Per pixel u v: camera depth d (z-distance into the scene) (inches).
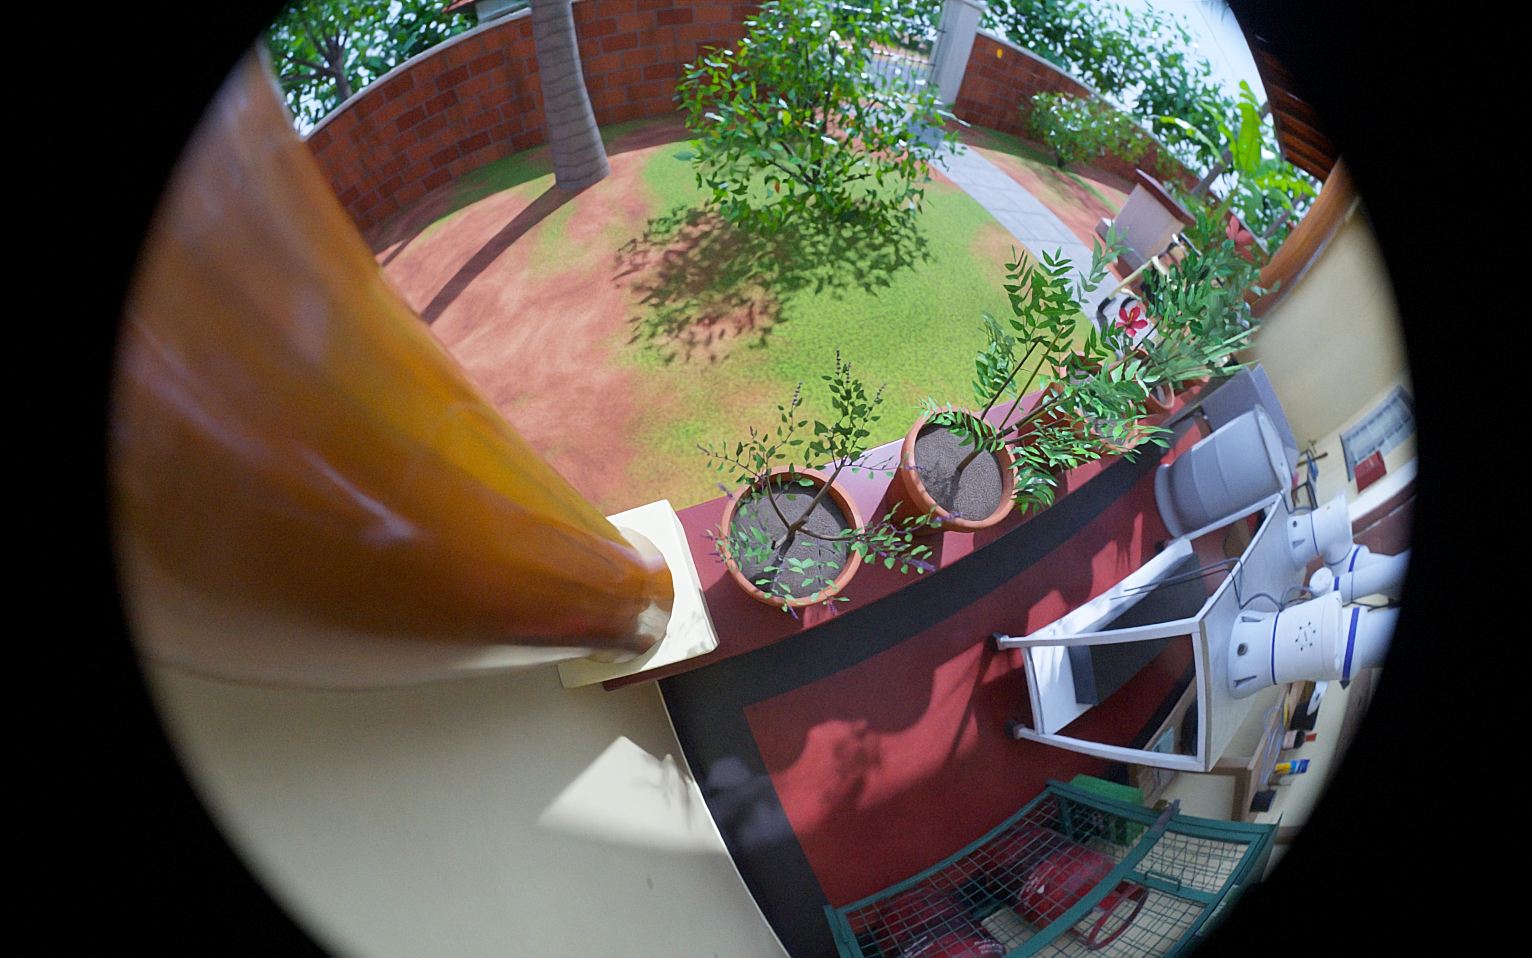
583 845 11.05
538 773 11.72
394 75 44.48
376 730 5.36
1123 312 17.95
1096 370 26.97
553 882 7.61
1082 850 18.12
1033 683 33.64
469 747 8.81
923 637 43.51
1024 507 14.61
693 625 19.97
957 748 37.09
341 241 2.13
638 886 12.14
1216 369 12.35
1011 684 40.44
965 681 40.95
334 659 2.32
